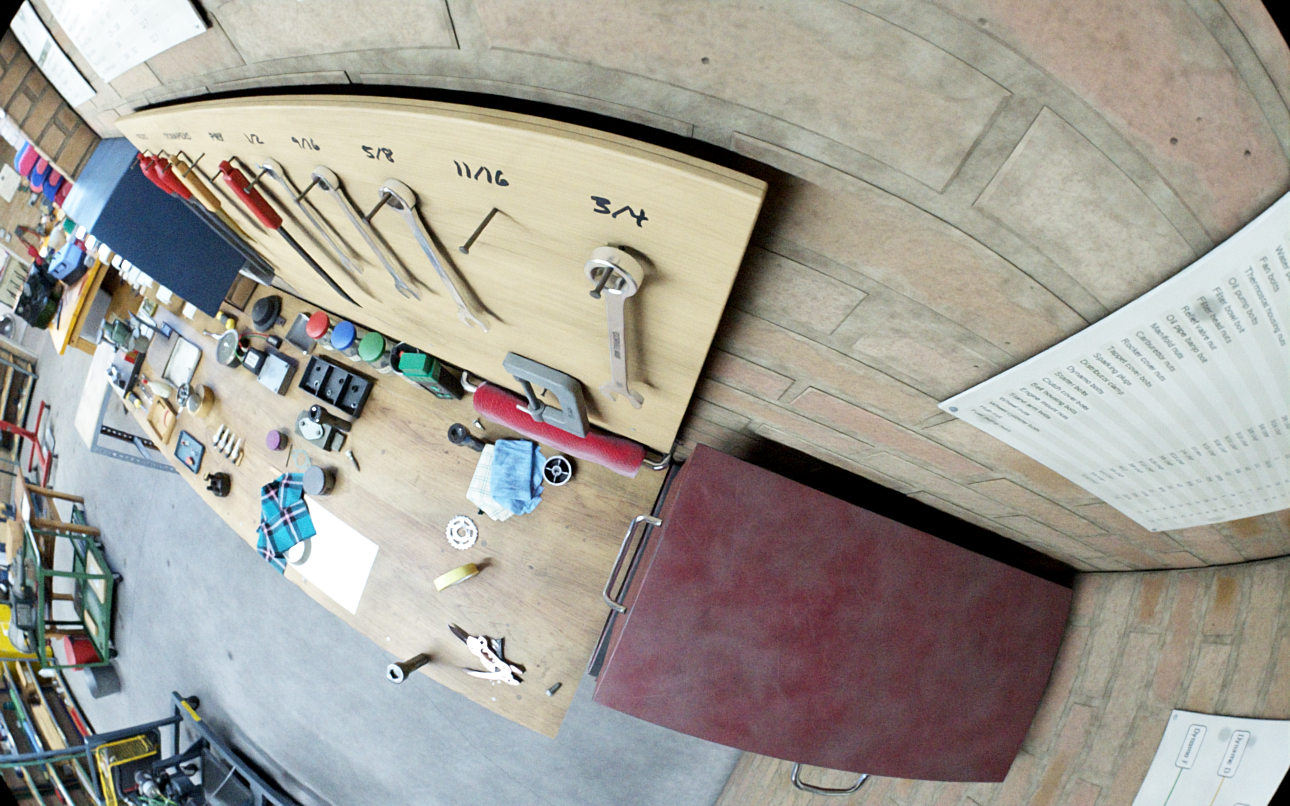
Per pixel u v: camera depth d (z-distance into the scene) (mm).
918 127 130
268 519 881
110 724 1240
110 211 311
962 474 405
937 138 130
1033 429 255
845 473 579
